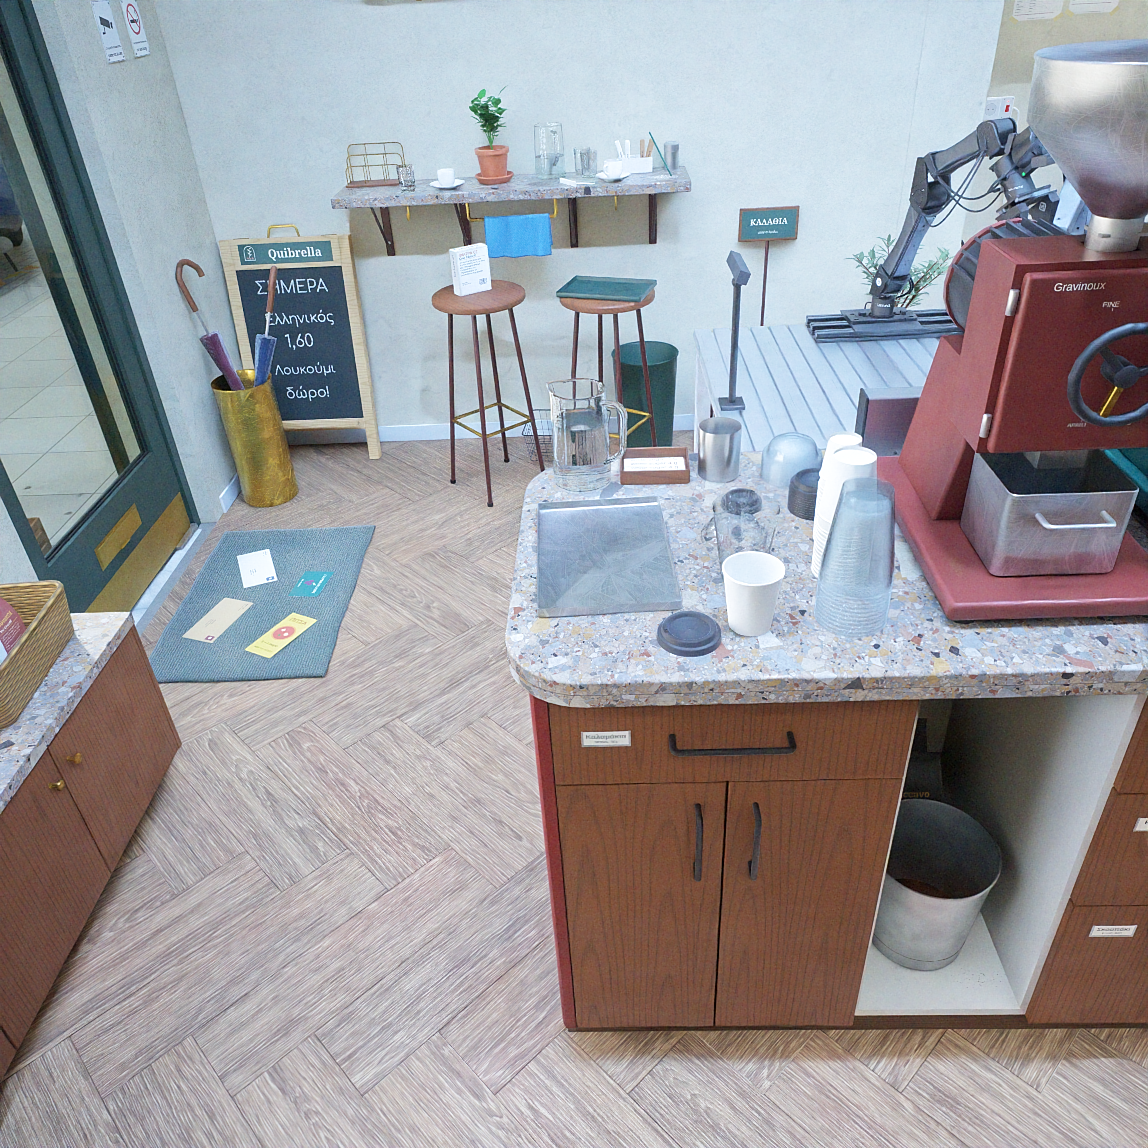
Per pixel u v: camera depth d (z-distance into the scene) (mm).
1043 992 1579
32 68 2574
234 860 2152
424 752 2415
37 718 1841
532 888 2044
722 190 3431
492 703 2561
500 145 3290
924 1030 1736
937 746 1986
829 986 1582
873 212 3464
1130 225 1024
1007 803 1660
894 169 3380
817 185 3415
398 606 2974
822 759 1284
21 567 2343
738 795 1327
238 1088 1711
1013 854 1642
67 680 1937
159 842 2209
